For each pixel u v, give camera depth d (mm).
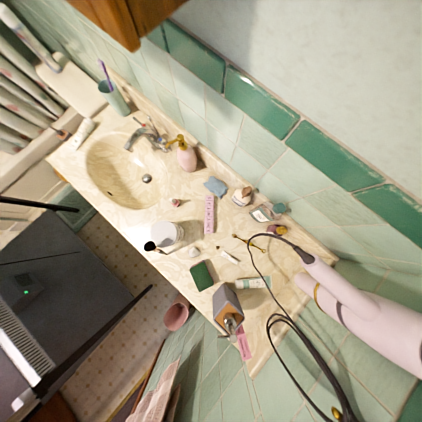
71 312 1006
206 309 462
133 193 643
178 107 371
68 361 516
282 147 236
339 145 173
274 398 284
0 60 734
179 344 868
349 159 174
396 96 120
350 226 268
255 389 326
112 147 607
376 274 294
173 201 459
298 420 236
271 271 482
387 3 93
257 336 414
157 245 386
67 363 510
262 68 173
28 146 1037
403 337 155
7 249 1070
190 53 216
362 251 300
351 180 193
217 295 424
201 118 336
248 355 355
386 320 173
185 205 516
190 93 294
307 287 316
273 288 474
